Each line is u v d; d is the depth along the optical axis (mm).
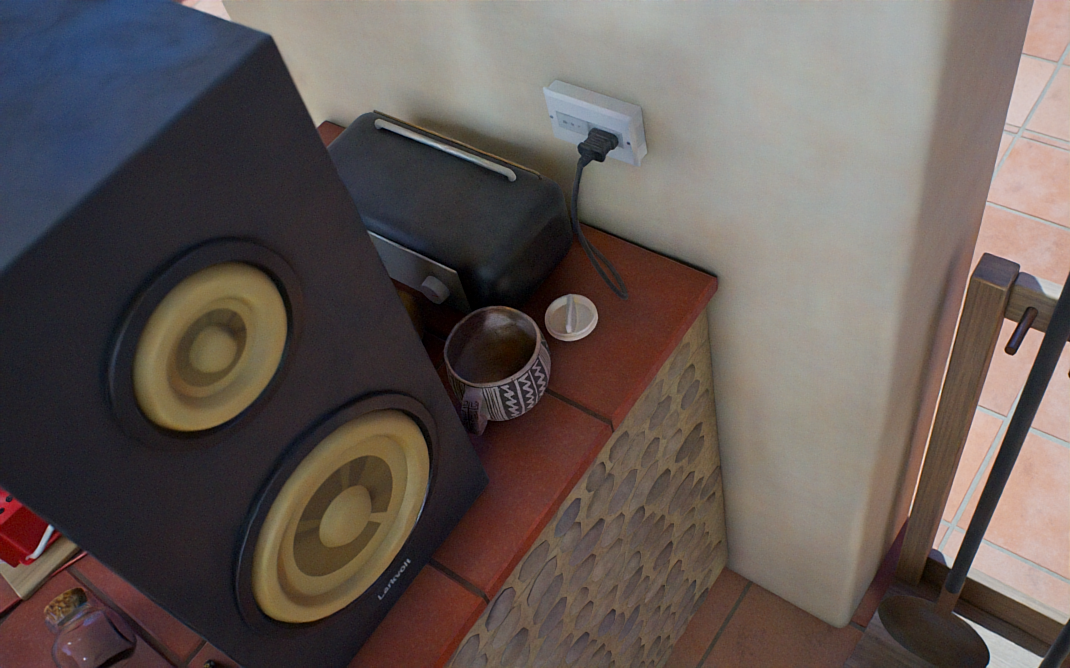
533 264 1160
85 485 620
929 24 757
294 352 722
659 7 916
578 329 1163
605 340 1160
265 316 677
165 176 579
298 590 851
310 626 879
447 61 1198
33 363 555
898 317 1060
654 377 1182
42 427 577
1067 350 2099
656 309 1172
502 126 1234
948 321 1353
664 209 1157
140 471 653
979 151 1056
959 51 813
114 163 554
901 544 1923
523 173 1167
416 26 1182
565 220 1183
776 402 1338
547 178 1164
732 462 1565
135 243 580
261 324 682
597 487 1175
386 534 932
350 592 902
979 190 1150
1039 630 1729
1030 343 2127
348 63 1348
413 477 921
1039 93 2553
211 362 649
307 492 807
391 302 803
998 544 1885
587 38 1011
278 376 716
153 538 687
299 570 842
